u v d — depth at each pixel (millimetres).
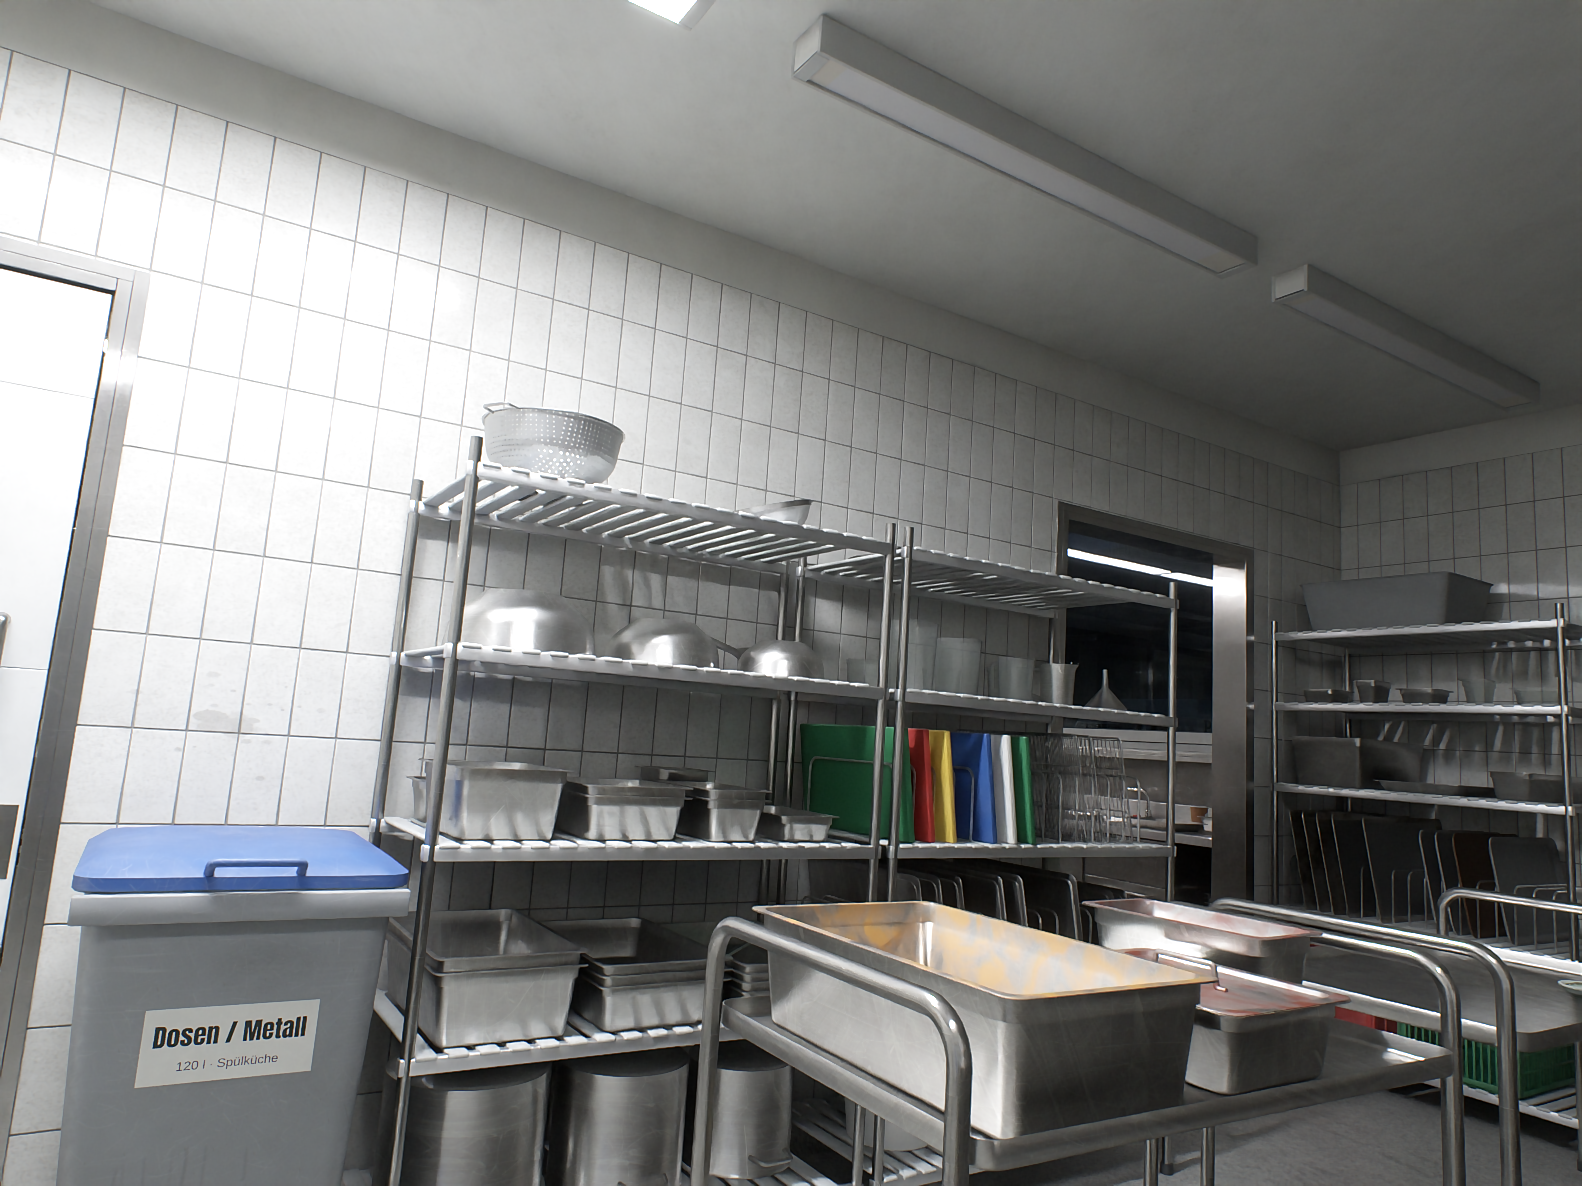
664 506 2373
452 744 2625
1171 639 3314
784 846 2462
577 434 2378
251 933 1753
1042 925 3079
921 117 2425
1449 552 4503
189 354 2384
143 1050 1666
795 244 3260
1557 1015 1786
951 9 2179
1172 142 2595
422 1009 2133
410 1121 2118
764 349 3243
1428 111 2409
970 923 1511
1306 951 1538
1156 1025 1127
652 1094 2347
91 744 2218
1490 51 2198
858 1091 1125
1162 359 3993
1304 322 3582
